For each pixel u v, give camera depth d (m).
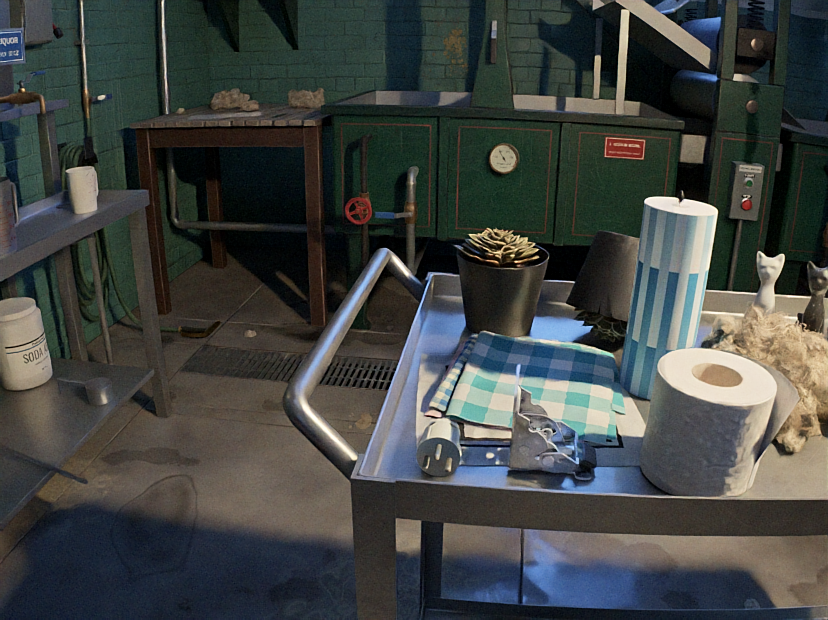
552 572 1.512
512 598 1.436
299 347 2.657
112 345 2.635
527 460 0.575
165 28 2.899
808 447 0.603
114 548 1.535
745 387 0.524
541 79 3.383
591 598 1.427
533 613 1.183
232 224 3.196
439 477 0.576
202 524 1.649
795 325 0.682
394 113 2.423
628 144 2.372
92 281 2.654
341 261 3.681
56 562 1.463
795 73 3.159
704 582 1.449
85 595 1.374
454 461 0.571
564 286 0.951
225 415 2.161
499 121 2.412
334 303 3.101
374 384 2.592
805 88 3.177
